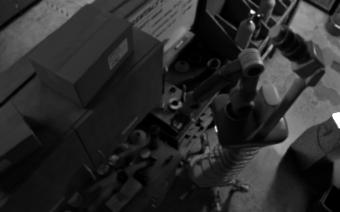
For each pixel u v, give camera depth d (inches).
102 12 40.00
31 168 34.28
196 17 82.85
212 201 103.40
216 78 50.22
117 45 38.63
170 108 76.03
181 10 70.52
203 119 92.16
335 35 149.84
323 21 156.43
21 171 33.93
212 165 91.38
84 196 67.96
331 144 88.32
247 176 108.66
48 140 36.25
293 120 121.80
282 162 111.97
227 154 85.13
